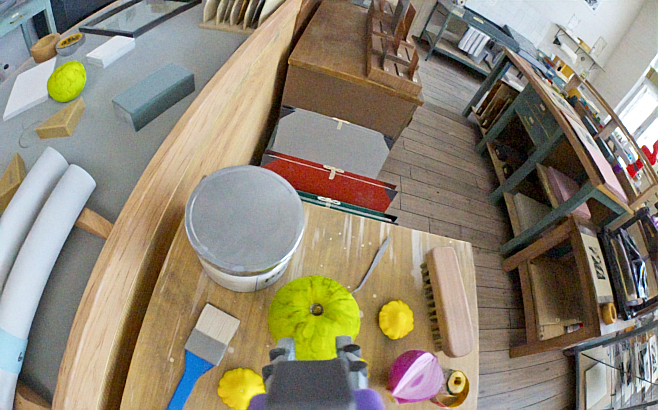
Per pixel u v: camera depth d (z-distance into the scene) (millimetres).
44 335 190
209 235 249
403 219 1587
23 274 173
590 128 1387
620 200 925
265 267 244
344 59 1021
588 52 2622
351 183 816
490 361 1133
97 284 209
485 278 1466
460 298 329
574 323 1117
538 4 2600
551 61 2782
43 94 389
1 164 283
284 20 783
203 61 578
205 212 261
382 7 1246
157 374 226
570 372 1104
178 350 252
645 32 1625
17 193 215
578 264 944
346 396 73
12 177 259
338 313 253
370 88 990
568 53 2841
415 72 1016
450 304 321
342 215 420
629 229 1008
